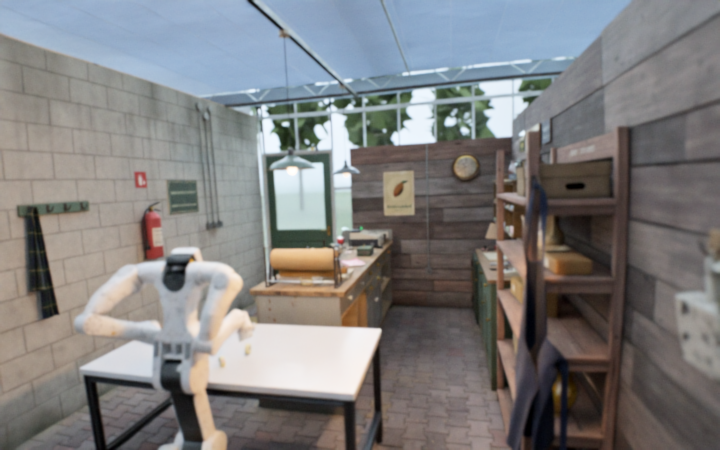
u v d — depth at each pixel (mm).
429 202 5400
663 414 1391
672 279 1339
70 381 3153
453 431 2777
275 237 6507
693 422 1235
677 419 1310
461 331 4621
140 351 2466
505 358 2755
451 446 2615
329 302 2971
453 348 4162
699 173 1182
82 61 3302
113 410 3203
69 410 3126
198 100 4895
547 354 1702
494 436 2691
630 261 1692
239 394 2020
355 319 3500
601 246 2046
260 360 2260
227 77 4696
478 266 4582
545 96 3222
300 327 2757
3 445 2649
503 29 3521
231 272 1795
